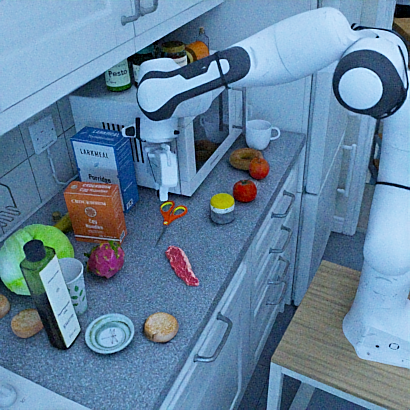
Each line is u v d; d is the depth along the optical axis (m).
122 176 1.176
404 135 0.755
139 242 1.138
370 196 2.770
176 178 1.000
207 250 1.102
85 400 0.794
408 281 0.938
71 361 0.862
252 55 0.801
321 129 1.524
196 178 1.270
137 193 1.271
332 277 1.254
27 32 0.717
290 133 1.560
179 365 0.866
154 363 0.852
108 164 1.159
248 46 0.804
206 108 0.994
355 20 1.674
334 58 0.767
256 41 0.803
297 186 1.693
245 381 1.571
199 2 1.243
